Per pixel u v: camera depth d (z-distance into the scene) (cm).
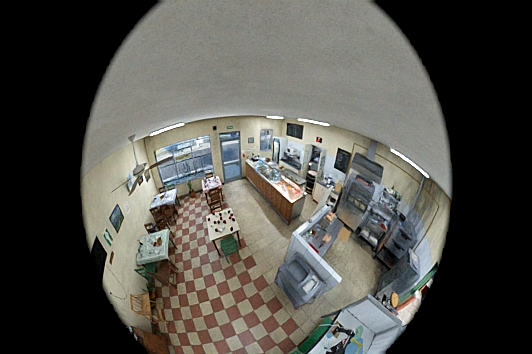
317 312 135.9
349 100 30.6
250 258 260.3
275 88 41.8
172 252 217.0
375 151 216.9
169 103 33.7
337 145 366.2
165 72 10.5
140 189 200.0
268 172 492.3
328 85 25.3
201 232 305.5
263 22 6.5
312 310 142.7
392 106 12.3
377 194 246.0
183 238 269.4
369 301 49.2
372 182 261.0
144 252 120.4
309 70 19.6
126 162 123.9
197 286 169.1
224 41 9.6
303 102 65.7
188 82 21.7
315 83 27.3
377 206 247.7
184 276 176.6
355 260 219.9
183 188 428.0
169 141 319.5
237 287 192.4
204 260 232.2
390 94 9.0
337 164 383.7
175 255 213.6
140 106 16.3
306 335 96.0
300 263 169.7
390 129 32.0
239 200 458.9
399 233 119.0
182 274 178.6
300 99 58.0
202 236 294.1
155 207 239.2
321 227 238.6
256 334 106.5
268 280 213.4
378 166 210.2
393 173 180.4
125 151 115.7
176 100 34.4
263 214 400.9
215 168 497.9
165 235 186.9
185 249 241.3
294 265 169.5
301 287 134.6
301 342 84.2
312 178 472.5
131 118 18.5
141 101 14.0
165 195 300.2
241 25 6.7
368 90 15.1
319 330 90.0
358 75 12.1
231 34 8.3
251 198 474.8
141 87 8.3
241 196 482.1
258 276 220.9
